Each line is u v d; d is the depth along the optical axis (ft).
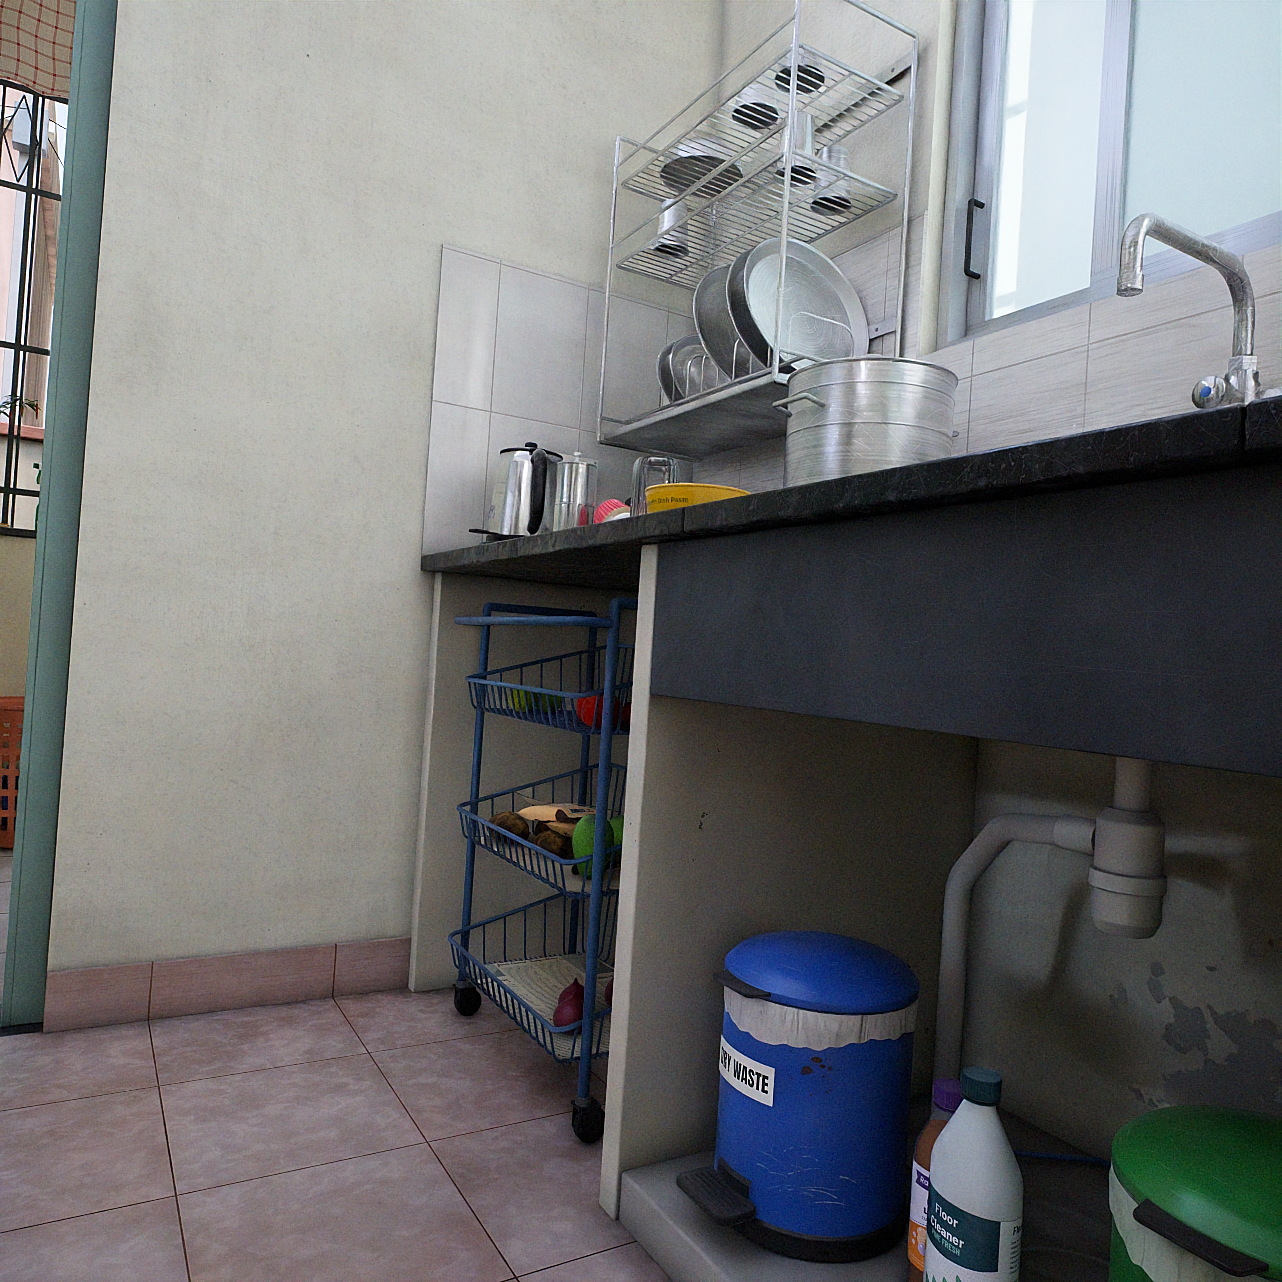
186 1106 4.359
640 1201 3.559
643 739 3.719
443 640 5.993
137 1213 3.547
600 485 6.660
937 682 2.466
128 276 5.177
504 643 6.204
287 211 5.588
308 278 5.656
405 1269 3.329
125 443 5.186
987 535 2.358
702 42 7.049
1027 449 2.152
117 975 5.191
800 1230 3.217
